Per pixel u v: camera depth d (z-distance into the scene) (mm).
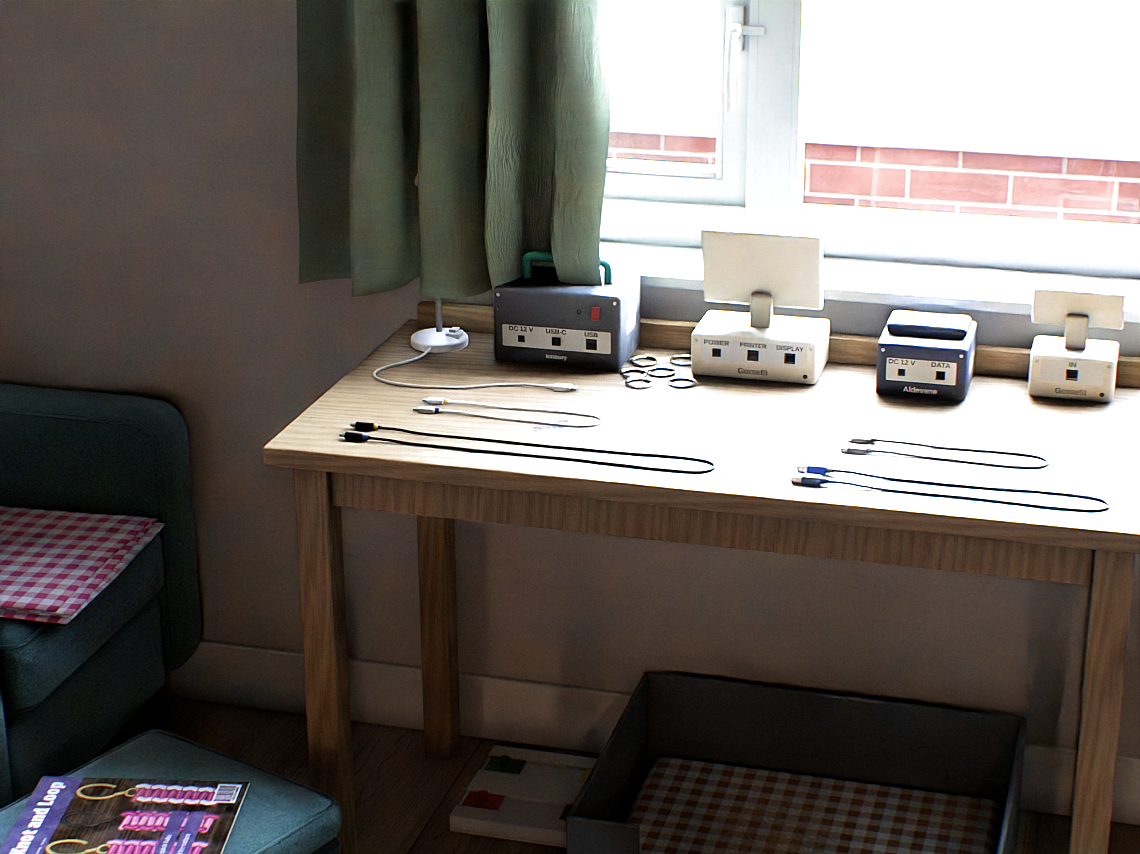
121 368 3733
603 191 3235
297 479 3025
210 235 3598
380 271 3364
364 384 3227
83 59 3550
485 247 3264
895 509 2767
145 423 3561
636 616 3624
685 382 3226
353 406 3138
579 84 3182
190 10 3469
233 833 2772
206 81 3504
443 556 3570
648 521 2916
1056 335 3265
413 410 3121
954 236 3389
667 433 3025
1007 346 3292
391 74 3270
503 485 2906
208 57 3488
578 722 3708
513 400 3158
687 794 3457
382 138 3291
